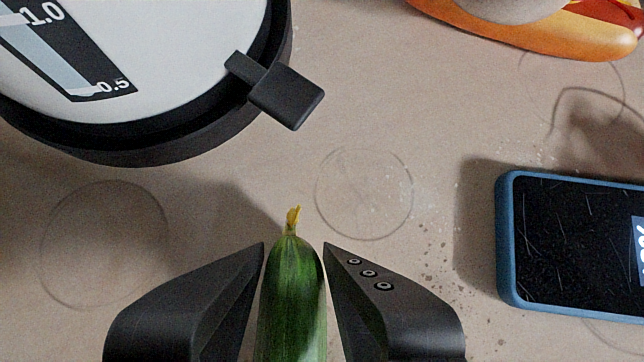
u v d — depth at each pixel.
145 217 0.157
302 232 0.157
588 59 0.175
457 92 0.180
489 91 0.181
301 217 0.159
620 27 0.160
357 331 0.105
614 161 0.171
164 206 0.159
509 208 0.151
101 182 0.161
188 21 0.109
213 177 0.163
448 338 0.068
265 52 0.168
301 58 0.183
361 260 0.111
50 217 0.155
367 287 0.086
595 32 0.162
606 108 0.180
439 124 0.175
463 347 0.068
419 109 0.177
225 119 0.149
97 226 0.155
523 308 0.141
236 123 0.159
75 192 0.159
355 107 0.176
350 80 0.180
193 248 0.154
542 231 0.148
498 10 0.143
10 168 0.161
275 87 0.133
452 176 0.167
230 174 0.164
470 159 0.170
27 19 0.084
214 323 0.077
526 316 0.150
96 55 0.100
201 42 0.119
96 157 0.146
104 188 0.160
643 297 0.142
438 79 0.182
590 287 0.142
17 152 0.163
